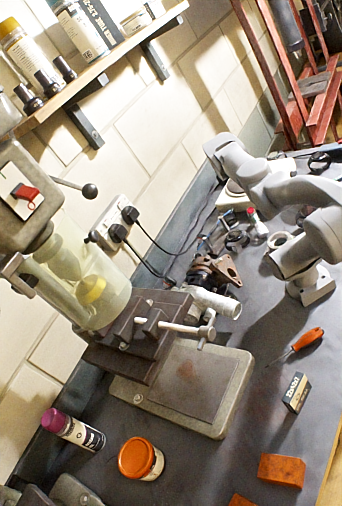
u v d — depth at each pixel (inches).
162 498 24.22
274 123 71.56
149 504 24.40
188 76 49.16
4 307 29.65
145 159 42.84
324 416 22.41
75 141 35.04
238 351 28.86
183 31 48.26
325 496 38.48
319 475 19.96
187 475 24.63
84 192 20.59
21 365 30.94
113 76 38.55
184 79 48.53
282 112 49.96
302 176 16.89
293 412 23.59
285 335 28.66
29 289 16.74
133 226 41.50
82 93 30.64
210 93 53.43
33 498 20.14
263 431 24.05
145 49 41.46
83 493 26.72
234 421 25.82
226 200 43.42
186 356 31.36
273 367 27.25
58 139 33.51
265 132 68.23
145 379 20.31
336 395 22.93
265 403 25.50
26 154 15.98
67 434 27.70
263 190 22.51
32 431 31.36
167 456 26.62
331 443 20.92
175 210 46.05
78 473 29.72
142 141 42.39
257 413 25.28
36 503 19.75
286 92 77.49
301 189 16.65
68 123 34.31
